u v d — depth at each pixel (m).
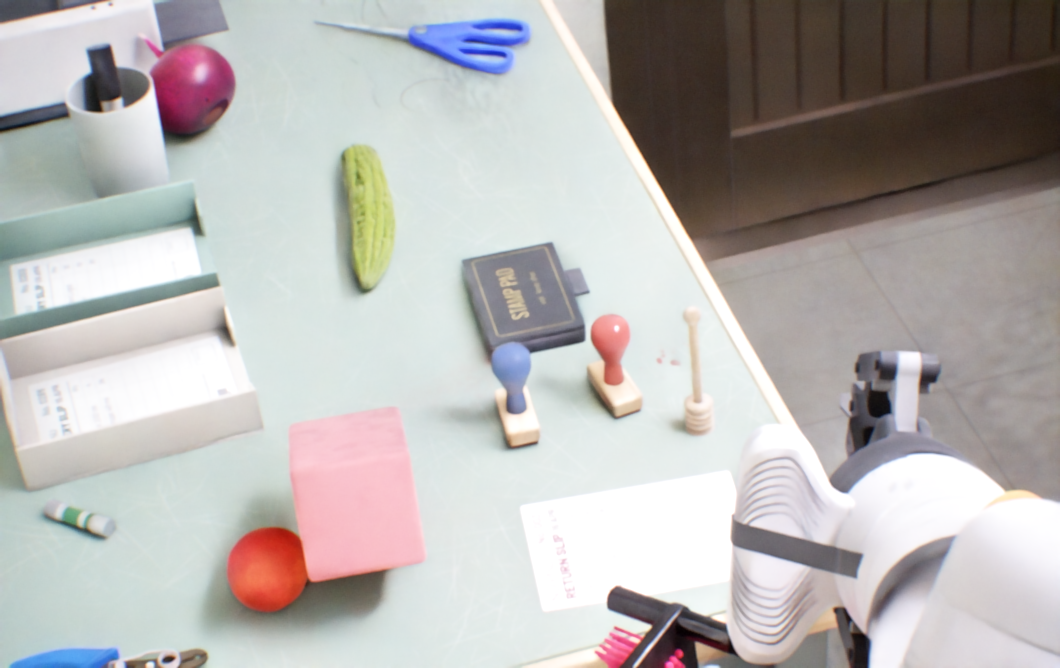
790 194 3.180
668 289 1.821
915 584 0.806
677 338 1.774
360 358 1.788
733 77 3.056
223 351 1.803
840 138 3.146
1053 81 3.186
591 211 1.909
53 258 1.914
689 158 3.097
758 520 0.891
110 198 1.909
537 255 1.839
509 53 2.089
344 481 1.514
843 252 3.145
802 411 2.904
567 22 2.854
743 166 3.130
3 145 2.060
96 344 1.800
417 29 2.123
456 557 1.611
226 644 1.566
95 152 1.939
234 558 1.562
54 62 2.045
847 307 3.054
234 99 2.085
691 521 1.618
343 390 1.760
